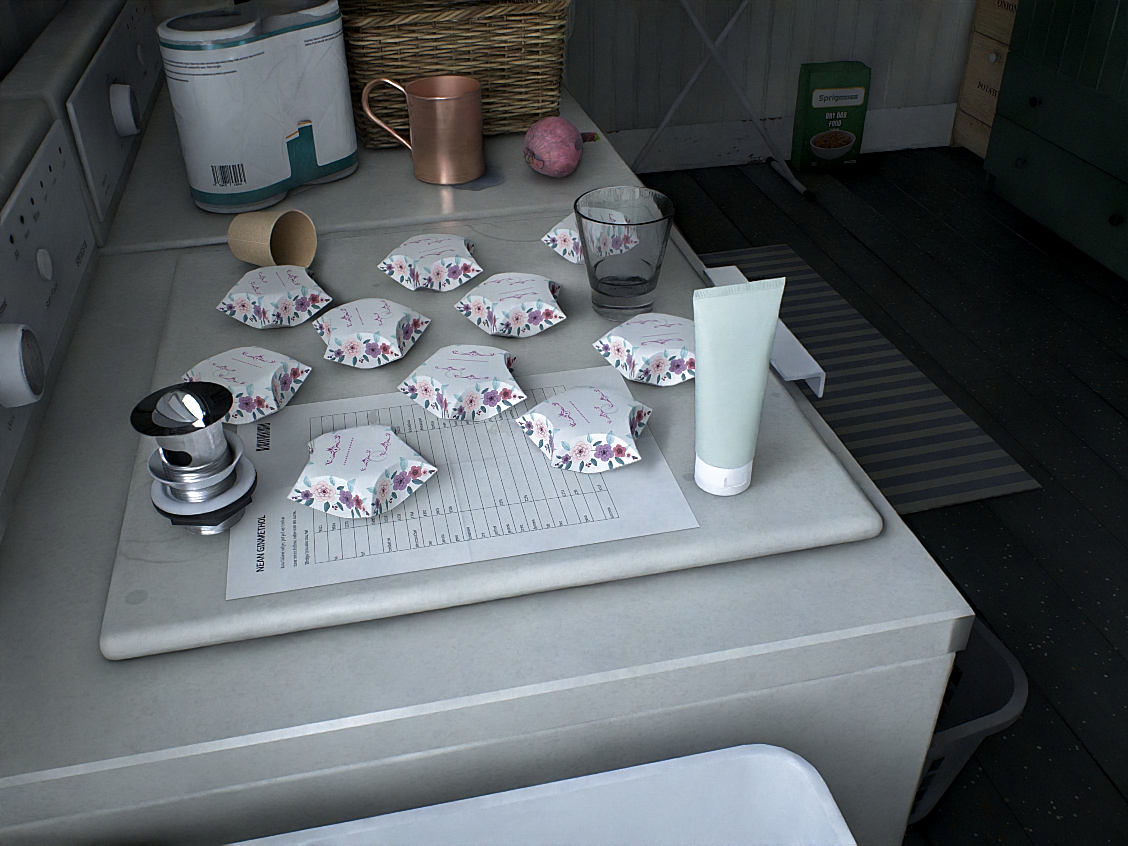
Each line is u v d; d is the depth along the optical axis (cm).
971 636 152.2
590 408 73.1
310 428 77.3
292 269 92.7
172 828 59.1
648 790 59.2
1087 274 308.5
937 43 381.3
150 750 56.0
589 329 89.6
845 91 365.9
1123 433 239.5
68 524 72.2
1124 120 290.6
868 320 286.1
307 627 62.2
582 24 349.9
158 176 128.6
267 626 61.5
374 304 86.9
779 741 67.0
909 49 380.2
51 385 86.6
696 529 67.2
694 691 62.5
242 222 98.3
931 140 401.1
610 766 64.6
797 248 325.7
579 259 98.9
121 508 73.6
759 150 387.7
